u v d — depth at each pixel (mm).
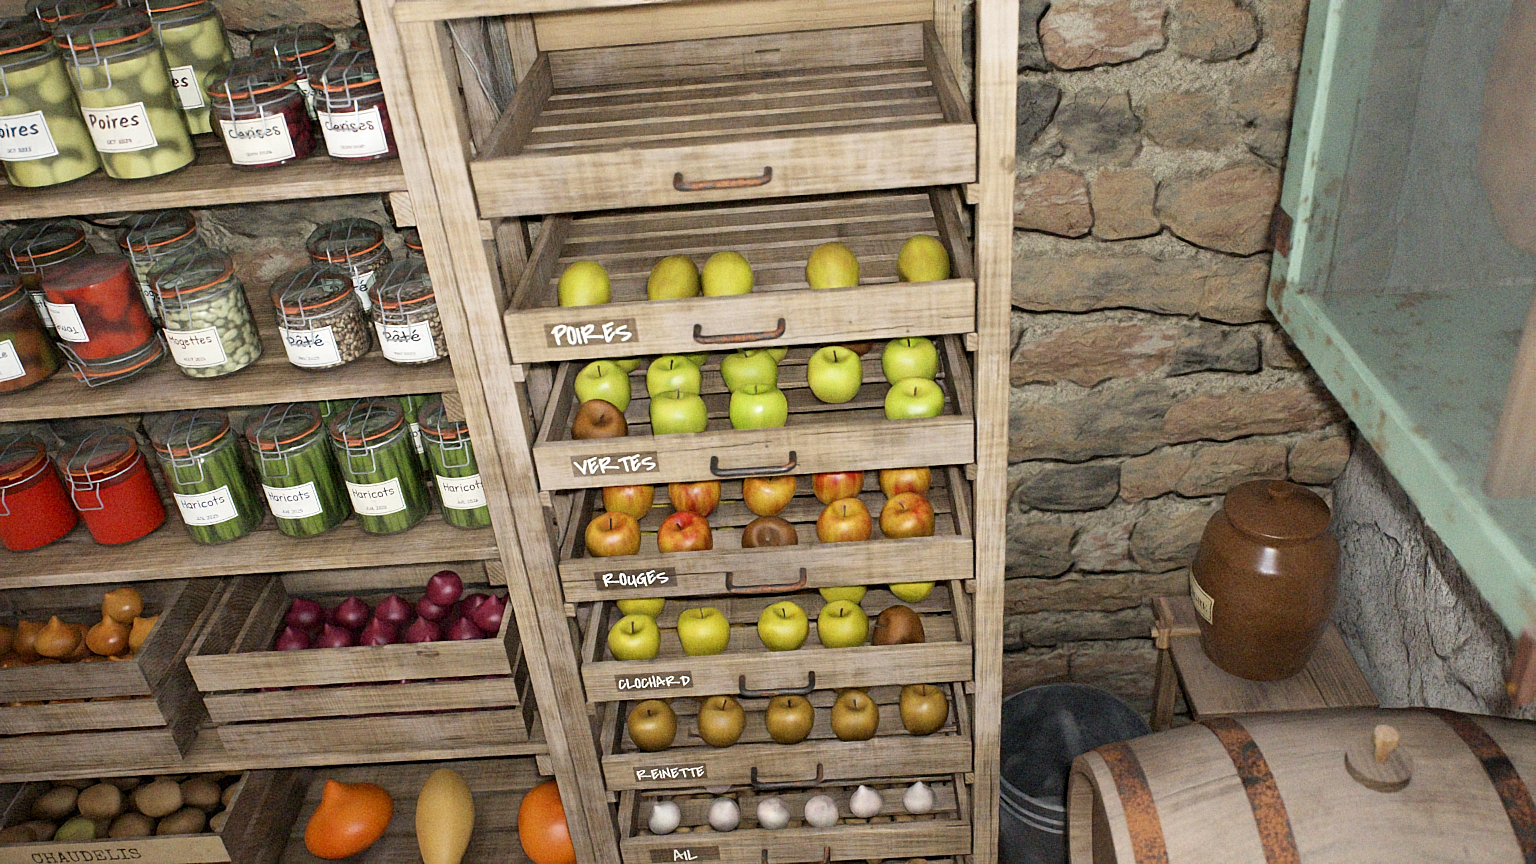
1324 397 1934
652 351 1339
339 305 1547
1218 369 1902
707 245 1562
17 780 1878
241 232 1791
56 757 1864
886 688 1826
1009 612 2173
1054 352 1888
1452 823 1150
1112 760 1282
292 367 1559
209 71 1380
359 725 1827
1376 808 1163
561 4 1143
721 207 1666
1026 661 2235
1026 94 1679
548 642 1561
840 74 1565
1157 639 1936
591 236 1618
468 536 1666
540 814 2069
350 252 1628
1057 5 1620
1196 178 1740
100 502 1652
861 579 1508
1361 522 1916
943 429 1392
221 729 1832
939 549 1483
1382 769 1179
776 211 1639
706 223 1623
